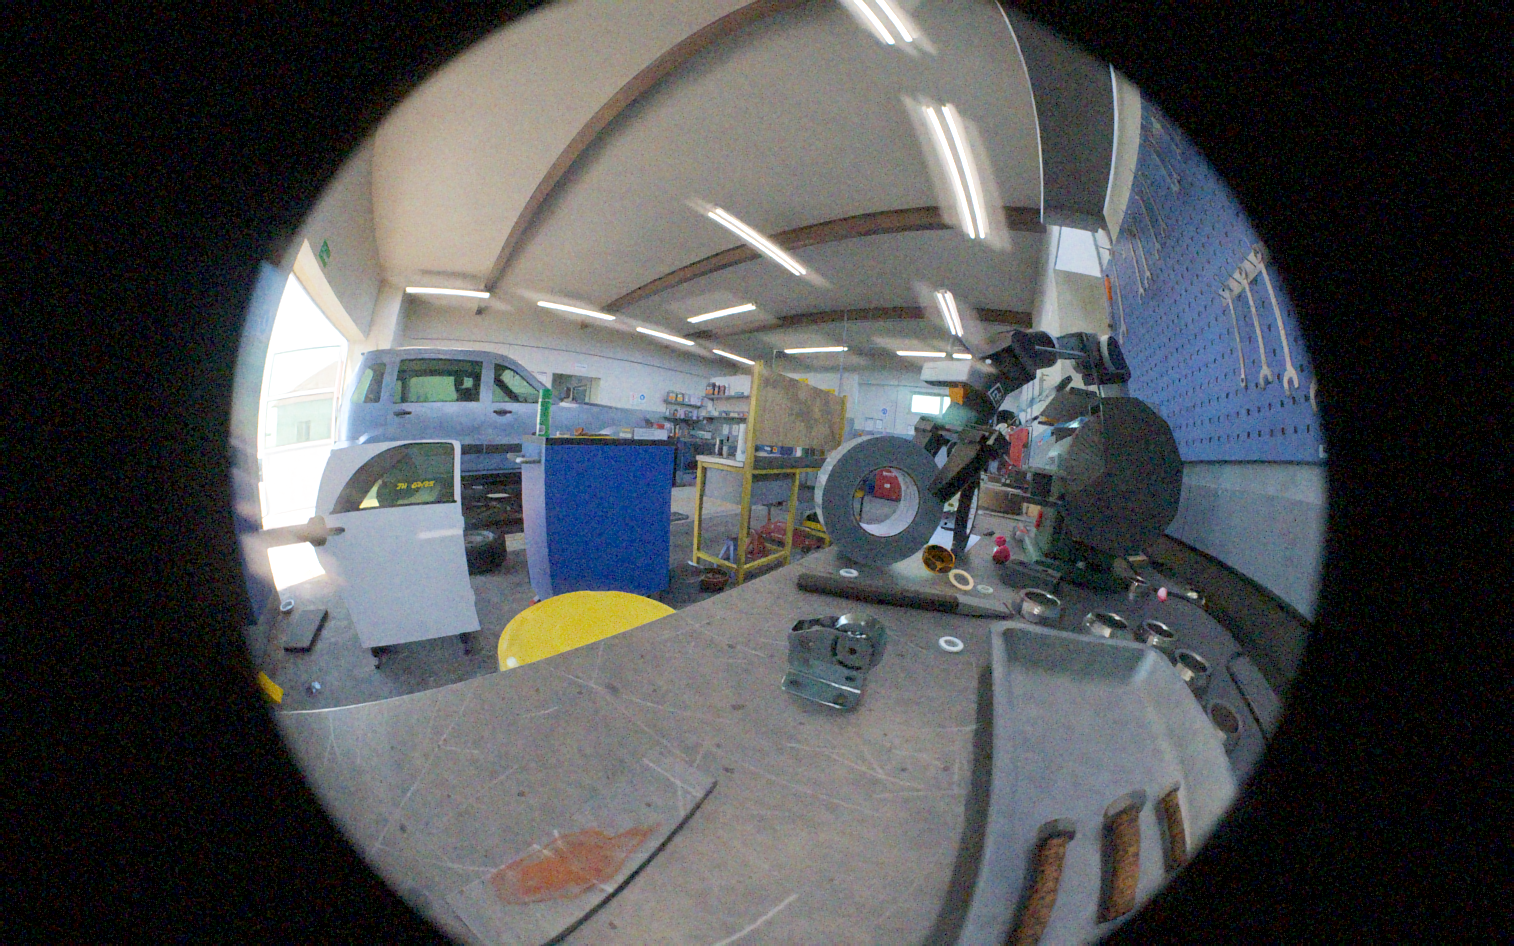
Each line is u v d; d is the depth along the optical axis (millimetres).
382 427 1349
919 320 4505
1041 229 1591
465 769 63
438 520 1113
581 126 1079
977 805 82
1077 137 250
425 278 2381
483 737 84
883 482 7188
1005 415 4579
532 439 1253
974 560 418
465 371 2670
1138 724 88
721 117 1276
